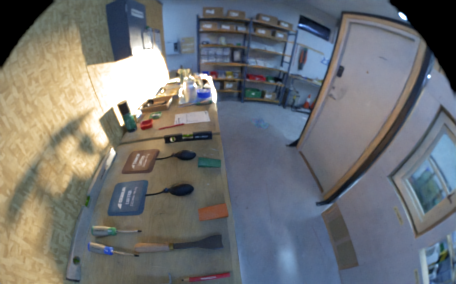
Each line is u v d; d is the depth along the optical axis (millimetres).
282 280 1010
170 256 348
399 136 408
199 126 713
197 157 571
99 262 304
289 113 2892
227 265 343
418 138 255
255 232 1275
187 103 912
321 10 948
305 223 1330
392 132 532
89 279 263
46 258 164
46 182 209
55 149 237
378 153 722
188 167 537
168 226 399
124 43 361
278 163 1826
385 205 586
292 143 2041
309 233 1264
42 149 183
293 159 1898
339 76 902
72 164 324
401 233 414
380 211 630
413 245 290
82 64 236
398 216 460
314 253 1138
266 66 2296
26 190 132
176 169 529
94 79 340
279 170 1750
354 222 897
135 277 301
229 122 2390
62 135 259
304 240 1222
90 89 339
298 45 1925
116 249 338
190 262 343
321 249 1157
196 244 359
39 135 162
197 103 871
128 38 346
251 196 1506
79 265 273
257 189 1562
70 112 271
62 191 278
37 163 170
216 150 600
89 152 414
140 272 311
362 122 846
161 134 669
